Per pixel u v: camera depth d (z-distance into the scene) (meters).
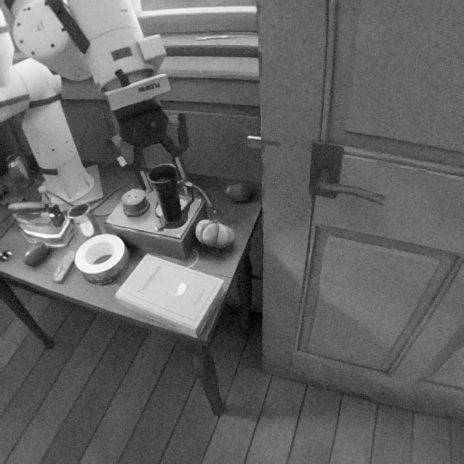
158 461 1.149
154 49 0.500
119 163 0.541
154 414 1.284
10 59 0.741
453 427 1.105
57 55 0.493
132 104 0.510
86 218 0.830
